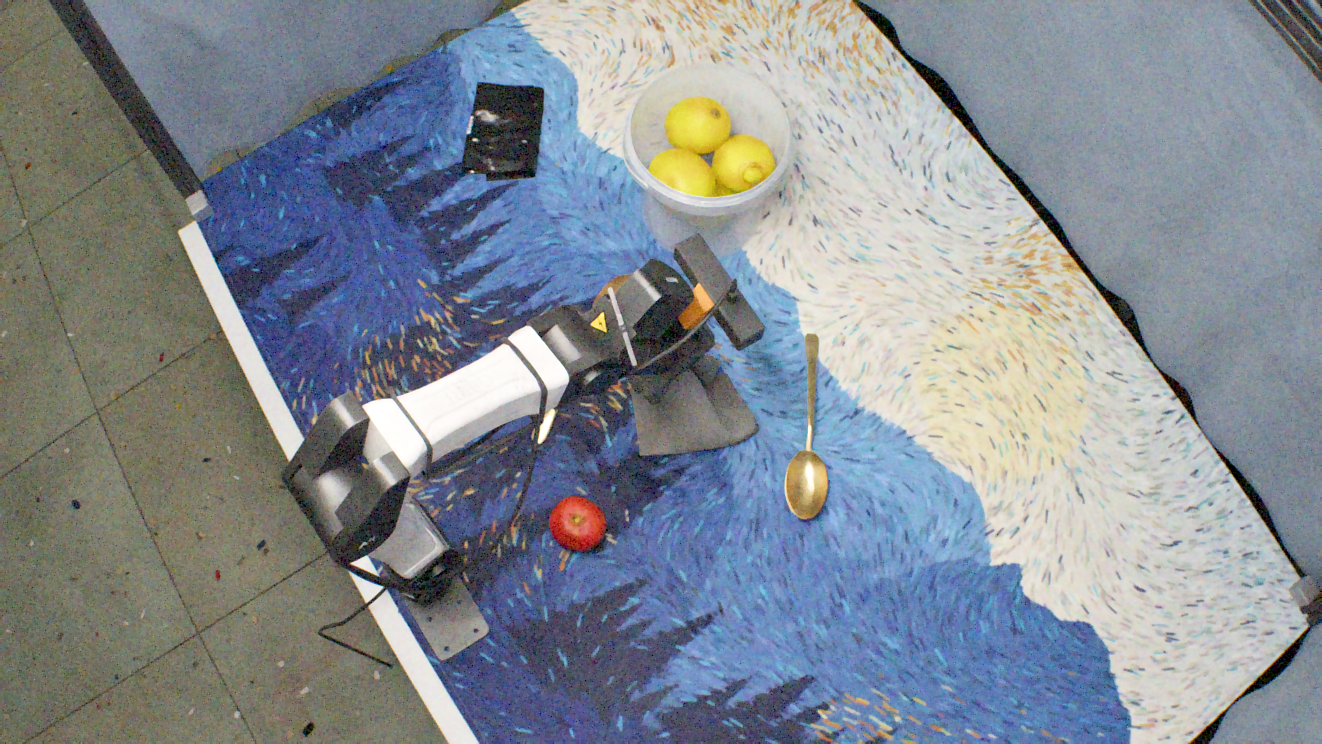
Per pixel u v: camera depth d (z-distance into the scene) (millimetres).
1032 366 1382
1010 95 1381
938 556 1298
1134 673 1249
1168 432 1355
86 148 2455
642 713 1233
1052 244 1443
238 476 2188
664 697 1239
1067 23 1193
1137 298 1389
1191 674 1247
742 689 1244
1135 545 1304
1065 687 1244
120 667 2043
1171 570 1293
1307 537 1248
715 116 1301
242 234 1430
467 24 1536
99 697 2020
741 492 1322
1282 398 1172
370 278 1409
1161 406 1367
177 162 1347
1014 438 1349
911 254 1432
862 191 1462
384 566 1284
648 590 1281
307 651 2071
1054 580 1289
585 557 1293
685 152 1313
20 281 2333
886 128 1497
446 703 1234
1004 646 1262
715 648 1259
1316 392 1114
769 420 1353
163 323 2300
